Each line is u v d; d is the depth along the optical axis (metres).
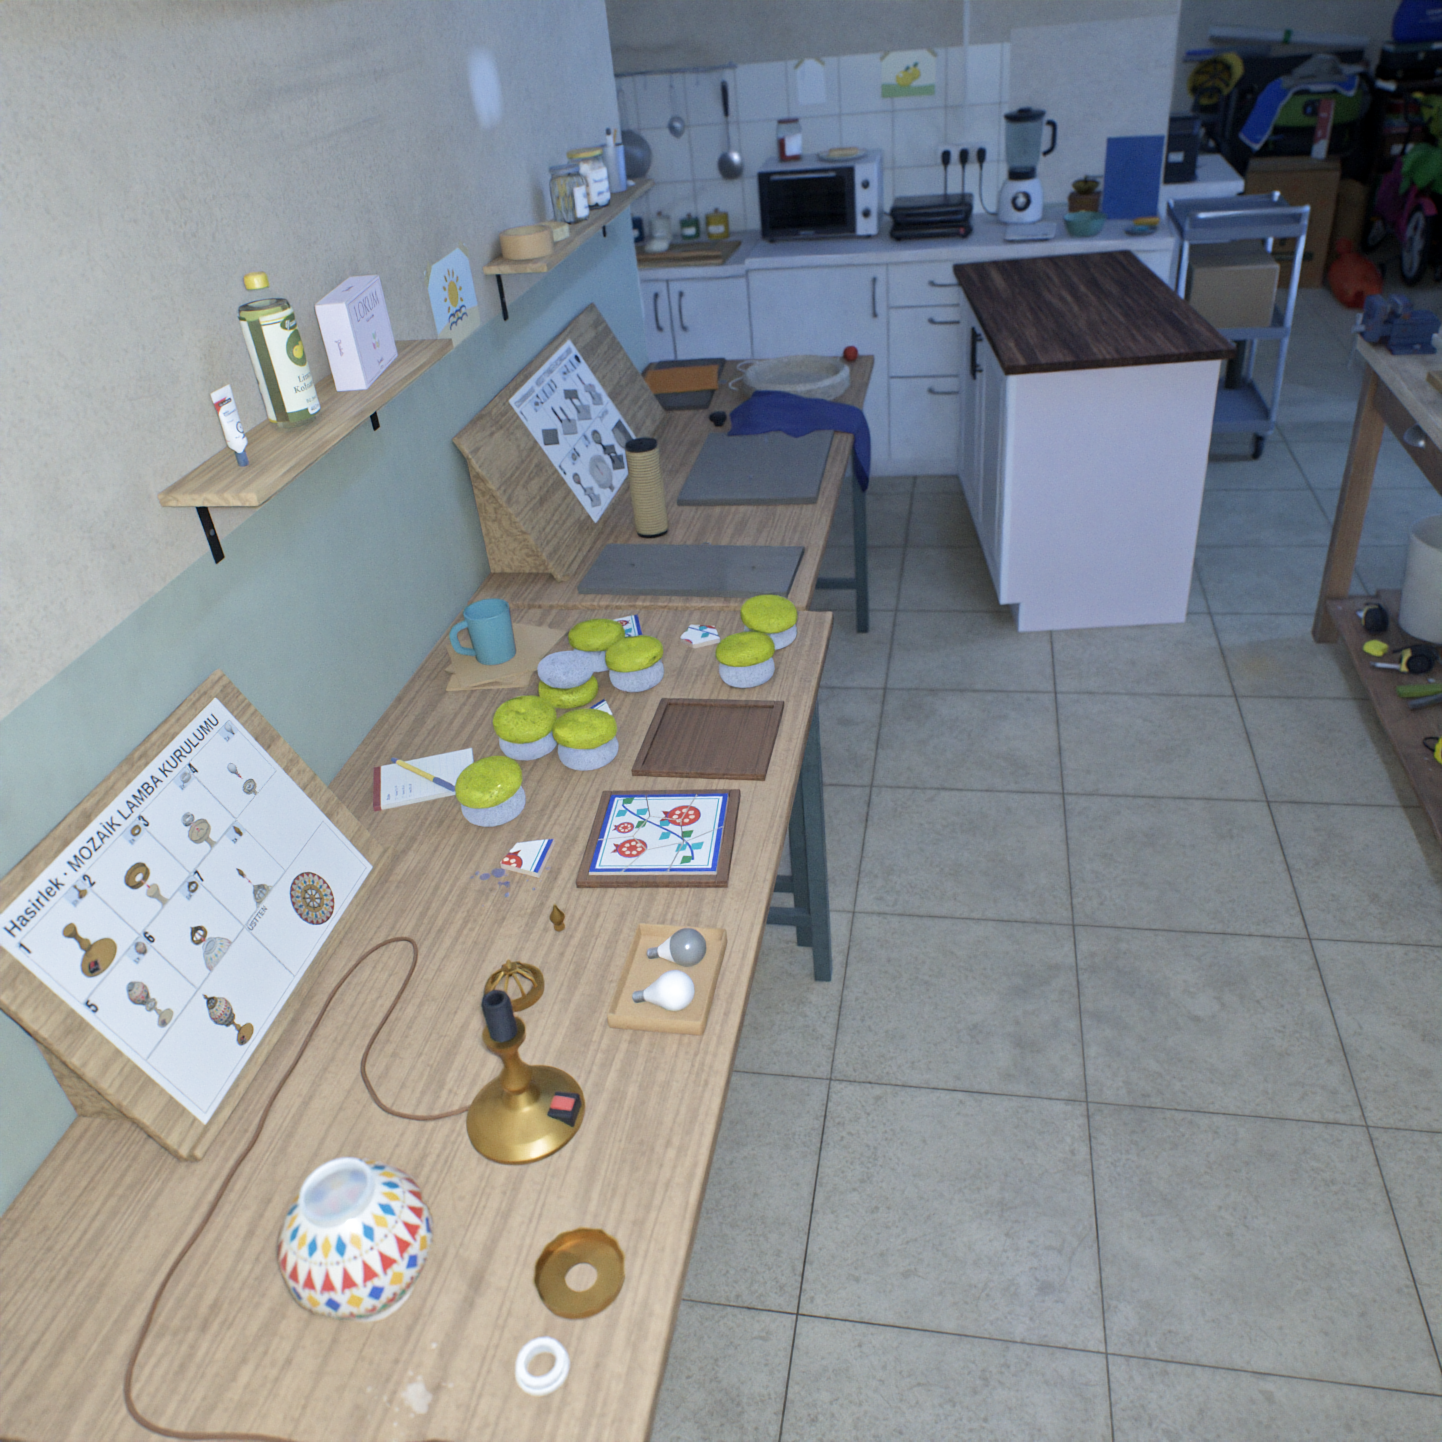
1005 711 3.359
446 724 1.924
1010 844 2.881
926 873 2.820
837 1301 1.963
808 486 2.565
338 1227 1.017
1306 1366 1.812
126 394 1.368
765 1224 2.091
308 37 1.712
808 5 4.451
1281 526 4.167
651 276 4.503
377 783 1.785
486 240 2.343
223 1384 1.046
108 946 1.256
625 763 1.787
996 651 3.635
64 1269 1.155
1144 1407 1.783
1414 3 6.647
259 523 1.628
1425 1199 2.021
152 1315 1.103
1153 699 3.344
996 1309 1.928
